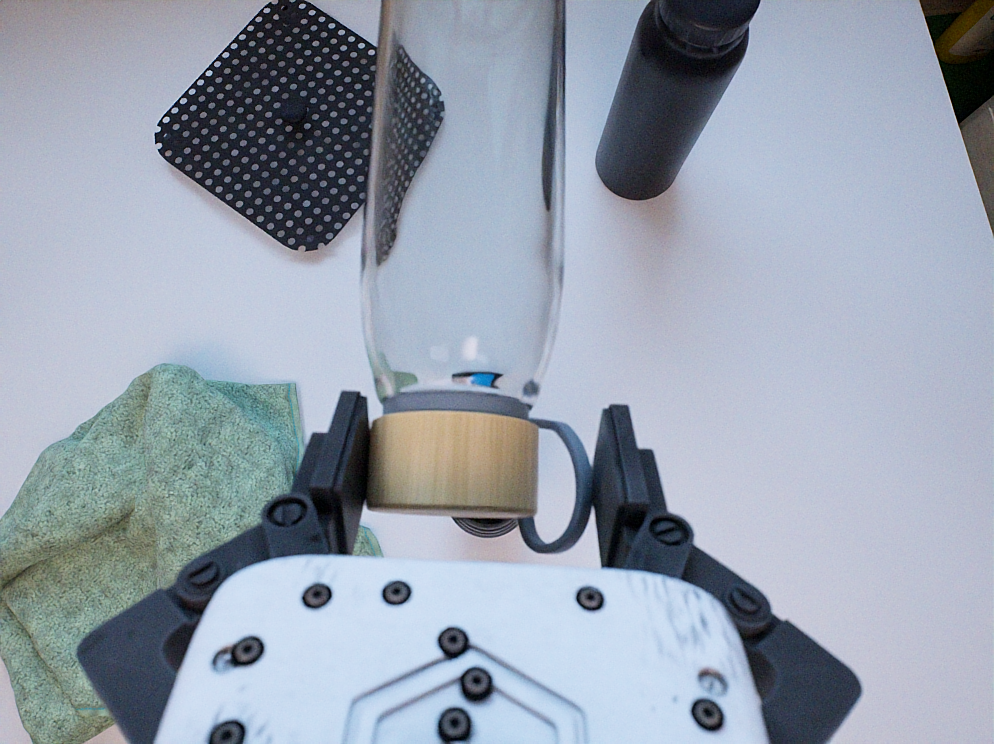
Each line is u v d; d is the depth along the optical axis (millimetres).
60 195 621
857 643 554
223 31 658
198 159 630
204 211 620
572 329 604
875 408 594
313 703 111
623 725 110
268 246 615
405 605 125
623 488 170
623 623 125
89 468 518
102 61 649
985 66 995
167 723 110
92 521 513
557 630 123
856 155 642
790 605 560
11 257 609
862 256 622
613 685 115
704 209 628
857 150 643
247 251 613
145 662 138
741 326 607
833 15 672
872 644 555
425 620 123
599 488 195
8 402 583
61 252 610
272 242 615
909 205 633
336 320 602
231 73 635
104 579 534
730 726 112
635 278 614
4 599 528
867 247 624
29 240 612
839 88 656
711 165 637
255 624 122
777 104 651
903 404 595
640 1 672
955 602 562
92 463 520
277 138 636
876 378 599
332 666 116
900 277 618
